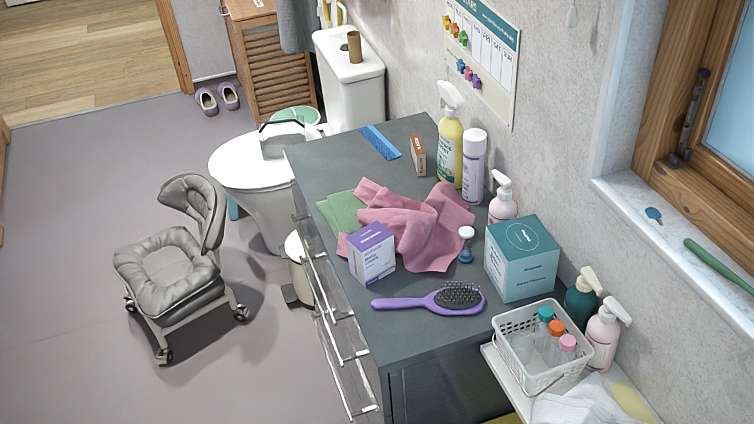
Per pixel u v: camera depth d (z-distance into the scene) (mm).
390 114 2306
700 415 1052
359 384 1623
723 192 1048
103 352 2336
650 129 1104
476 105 1570
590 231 1224
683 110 1067
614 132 1119
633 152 1168
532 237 1312
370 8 2191
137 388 2209
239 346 2317
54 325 2448
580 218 1246
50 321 2464
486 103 1502
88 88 3835
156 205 2956
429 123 1874
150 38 4299
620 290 1180
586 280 1191
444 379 1357
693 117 1050
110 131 3458
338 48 2285
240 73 3517
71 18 4634
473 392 1428
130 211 2936
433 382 1350
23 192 3096
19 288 2609
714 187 1055
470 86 1563
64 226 2885
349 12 2465
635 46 1017
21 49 4297
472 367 1366
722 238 1011
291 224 2521
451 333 1298
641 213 1095
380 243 1358
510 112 1398
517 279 1307
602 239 1191
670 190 1097
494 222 1414
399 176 1695
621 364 1247
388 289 1398
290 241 2311
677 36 986
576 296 1228
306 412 2098
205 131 3399
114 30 4432
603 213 1165
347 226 1541
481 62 1469
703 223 1042
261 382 2196
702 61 1015
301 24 2906
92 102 3705
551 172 1306
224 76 3720
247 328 2377
